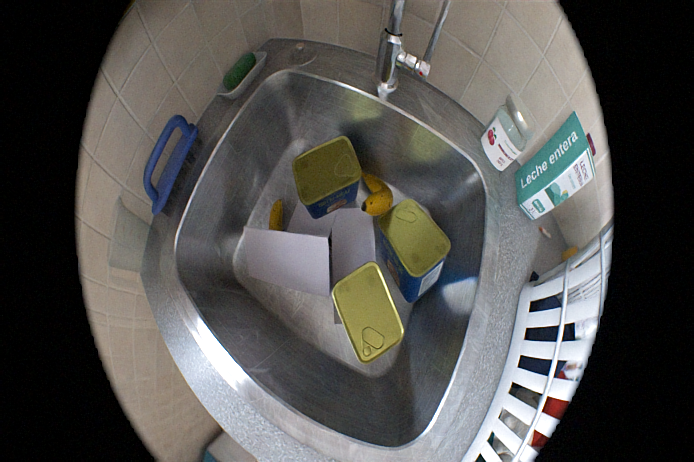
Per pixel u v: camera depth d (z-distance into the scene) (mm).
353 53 288
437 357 178
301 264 289
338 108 296
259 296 316
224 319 182
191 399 301
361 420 150
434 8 153
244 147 282
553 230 181
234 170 276
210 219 247
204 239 241
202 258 235
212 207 246
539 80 89
